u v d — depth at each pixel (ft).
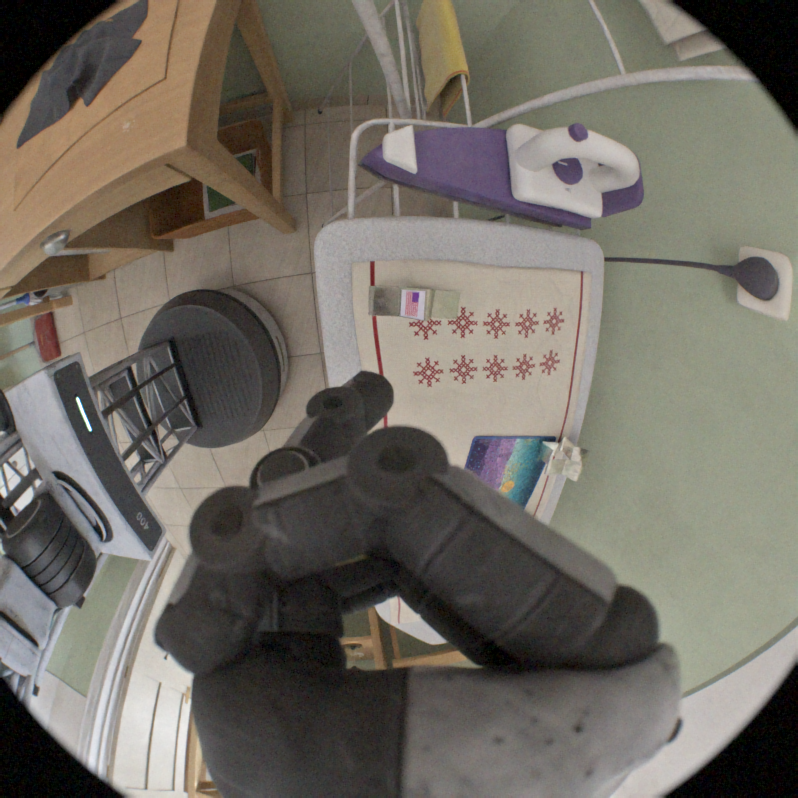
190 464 4.169
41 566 0.394
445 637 0.259
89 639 1.757
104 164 0.462
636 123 0.579
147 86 0.345
